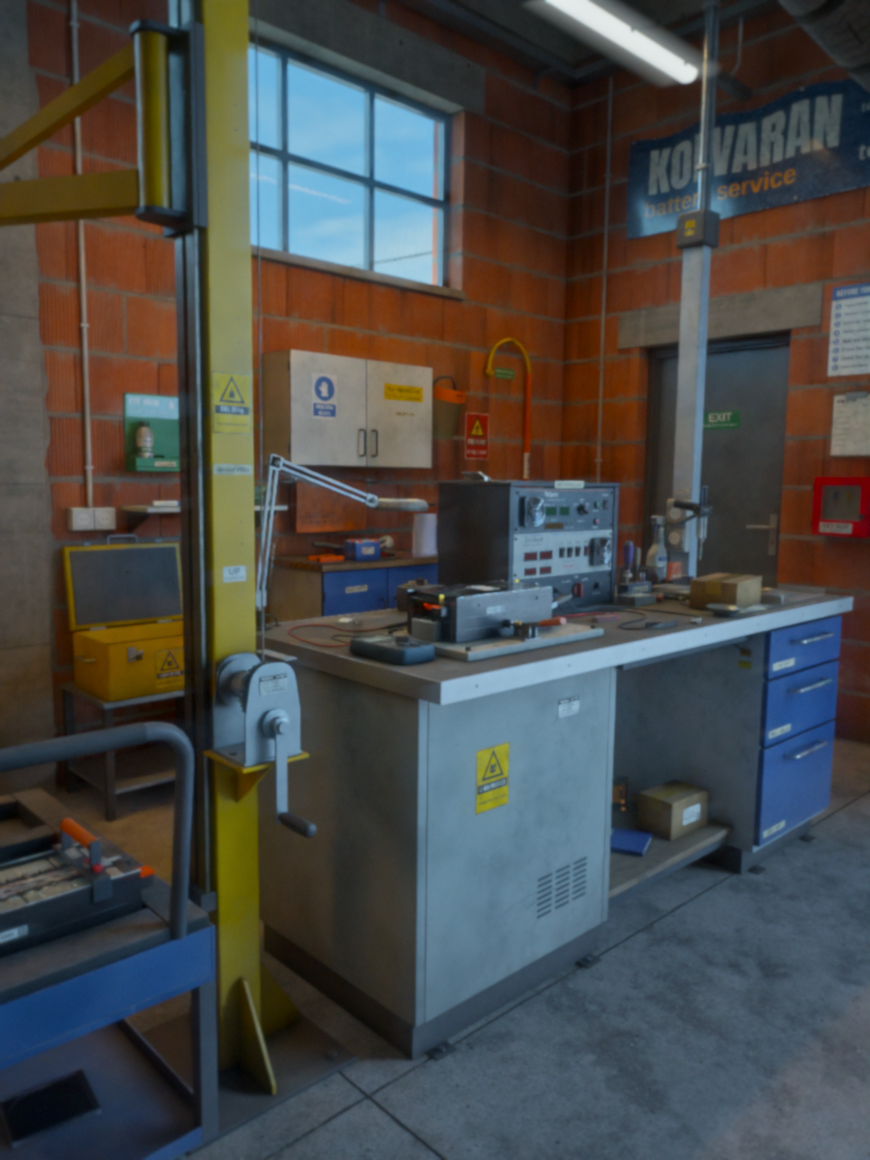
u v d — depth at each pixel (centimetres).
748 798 279.4
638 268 498.5
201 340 169.0
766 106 436.8
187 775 133.0
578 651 202.8
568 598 238.4
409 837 185.2
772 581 468.6
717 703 285.1
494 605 207.1
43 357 330.7
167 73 159.6
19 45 313.5
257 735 166.6
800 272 431.7
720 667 283.4
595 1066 190.4
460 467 488.6
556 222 525.1
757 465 470.3
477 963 200.4
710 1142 168.9
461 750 190.2
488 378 497.3
